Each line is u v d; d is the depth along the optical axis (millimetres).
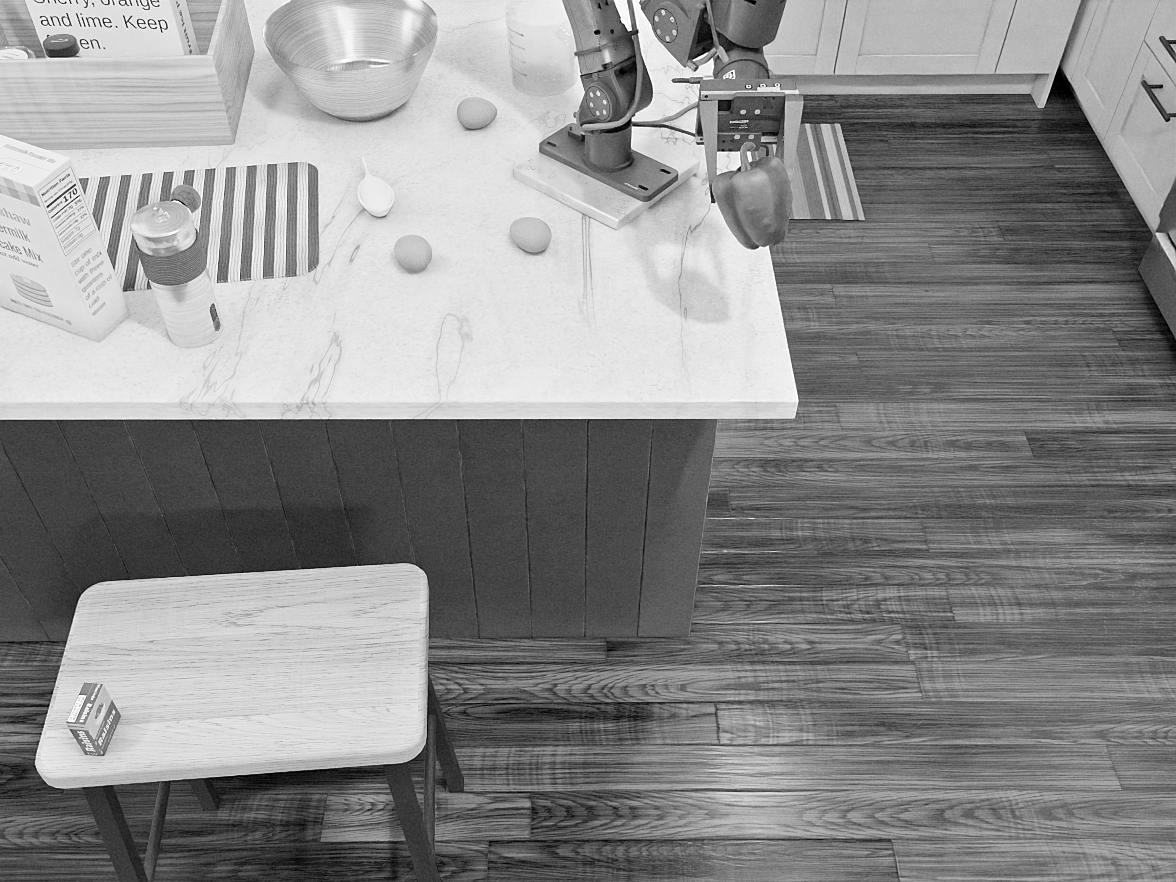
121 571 1960
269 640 1358
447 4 1875
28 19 1696
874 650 2113
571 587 2010
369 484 1804
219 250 1425
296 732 1276
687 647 2113
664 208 1500
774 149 3235
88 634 1362
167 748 1262
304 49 1662
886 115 3367
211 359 1295
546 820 1884
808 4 3164
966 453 2452
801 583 2215
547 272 1407
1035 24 3209
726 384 1275
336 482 1800
